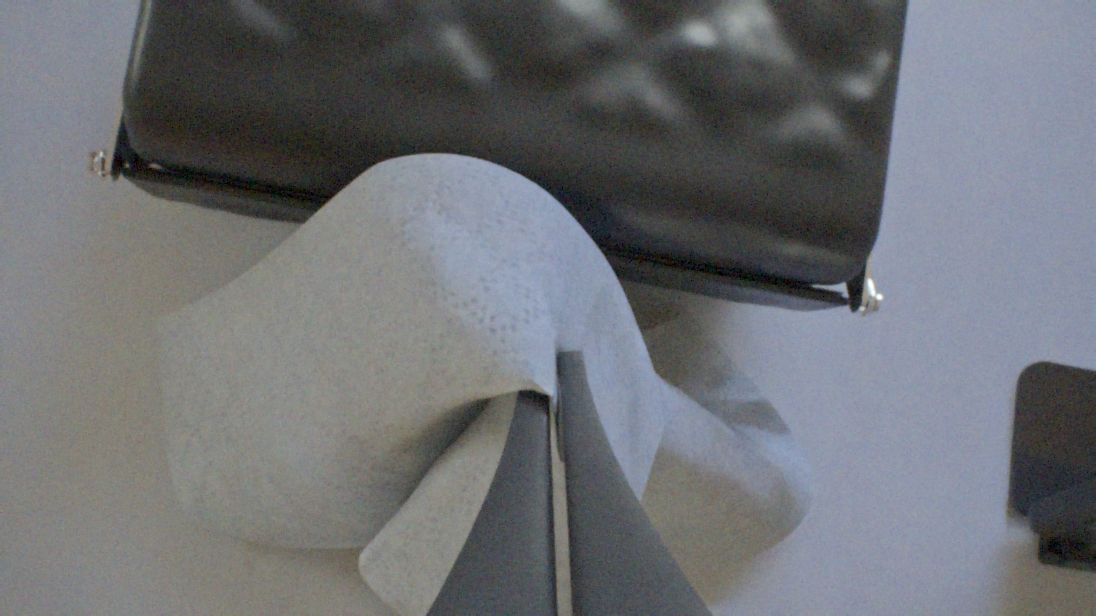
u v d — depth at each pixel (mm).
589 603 96
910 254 293
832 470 278
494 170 163
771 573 270
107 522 243
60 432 244
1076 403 293
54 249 251
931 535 280
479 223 152
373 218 167
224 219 260
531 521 107
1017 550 284
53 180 254
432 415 150
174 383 244
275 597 247
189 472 235
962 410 288
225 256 258
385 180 168
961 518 283
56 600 238
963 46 308
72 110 257
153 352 251
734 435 228
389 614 251
